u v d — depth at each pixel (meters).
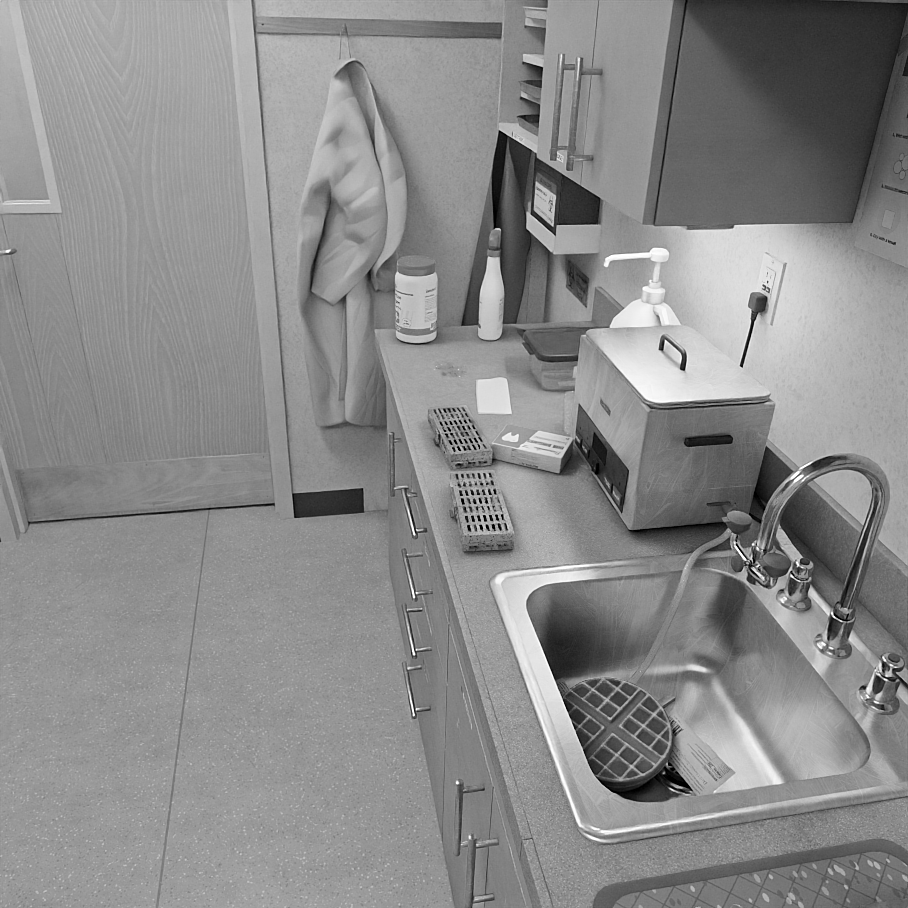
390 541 2.479
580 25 1.354
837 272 1.274
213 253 2.595
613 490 1.417
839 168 1.182
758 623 1.244
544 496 1.486
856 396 1.249
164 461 2.910
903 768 0.972
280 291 2.608
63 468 2.851
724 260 1.607
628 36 1.170
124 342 2.679
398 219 2.368
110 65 2.294
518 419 1.755
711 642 1.357
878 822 0.908
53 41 2.241
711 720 1.291
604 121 1.280
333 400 2.755
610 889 0.825
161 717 2.175
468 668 1.129
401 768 2.053
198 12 2.273
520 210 2.521
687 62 1.070
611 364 1.405
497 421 1.744
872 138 1.169
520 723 1.018
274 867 1.812
